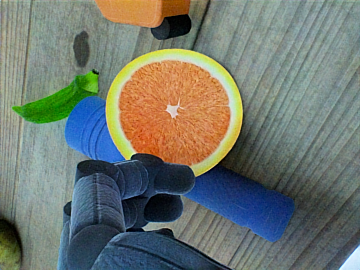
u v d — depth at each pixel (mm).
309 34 206
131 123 222
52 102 325
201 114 227
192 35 245
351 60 199
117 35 278
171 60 230
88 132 266
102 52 291
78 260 107
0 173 437
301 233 250
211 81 231
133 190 162
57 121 349
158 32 223
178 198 188
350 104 207
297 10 206
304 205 242
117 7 227
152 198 184
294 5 206
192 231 303
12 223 462
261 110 236
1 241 434
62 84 328
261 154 247
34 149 384
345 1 192
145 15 218
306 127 224
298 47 212
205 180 242
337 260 242
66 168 365
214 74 231
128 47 276
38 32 323
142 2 217
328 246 243
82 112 271
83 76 301
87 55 301
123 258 101
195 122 226
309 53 210
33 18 324
